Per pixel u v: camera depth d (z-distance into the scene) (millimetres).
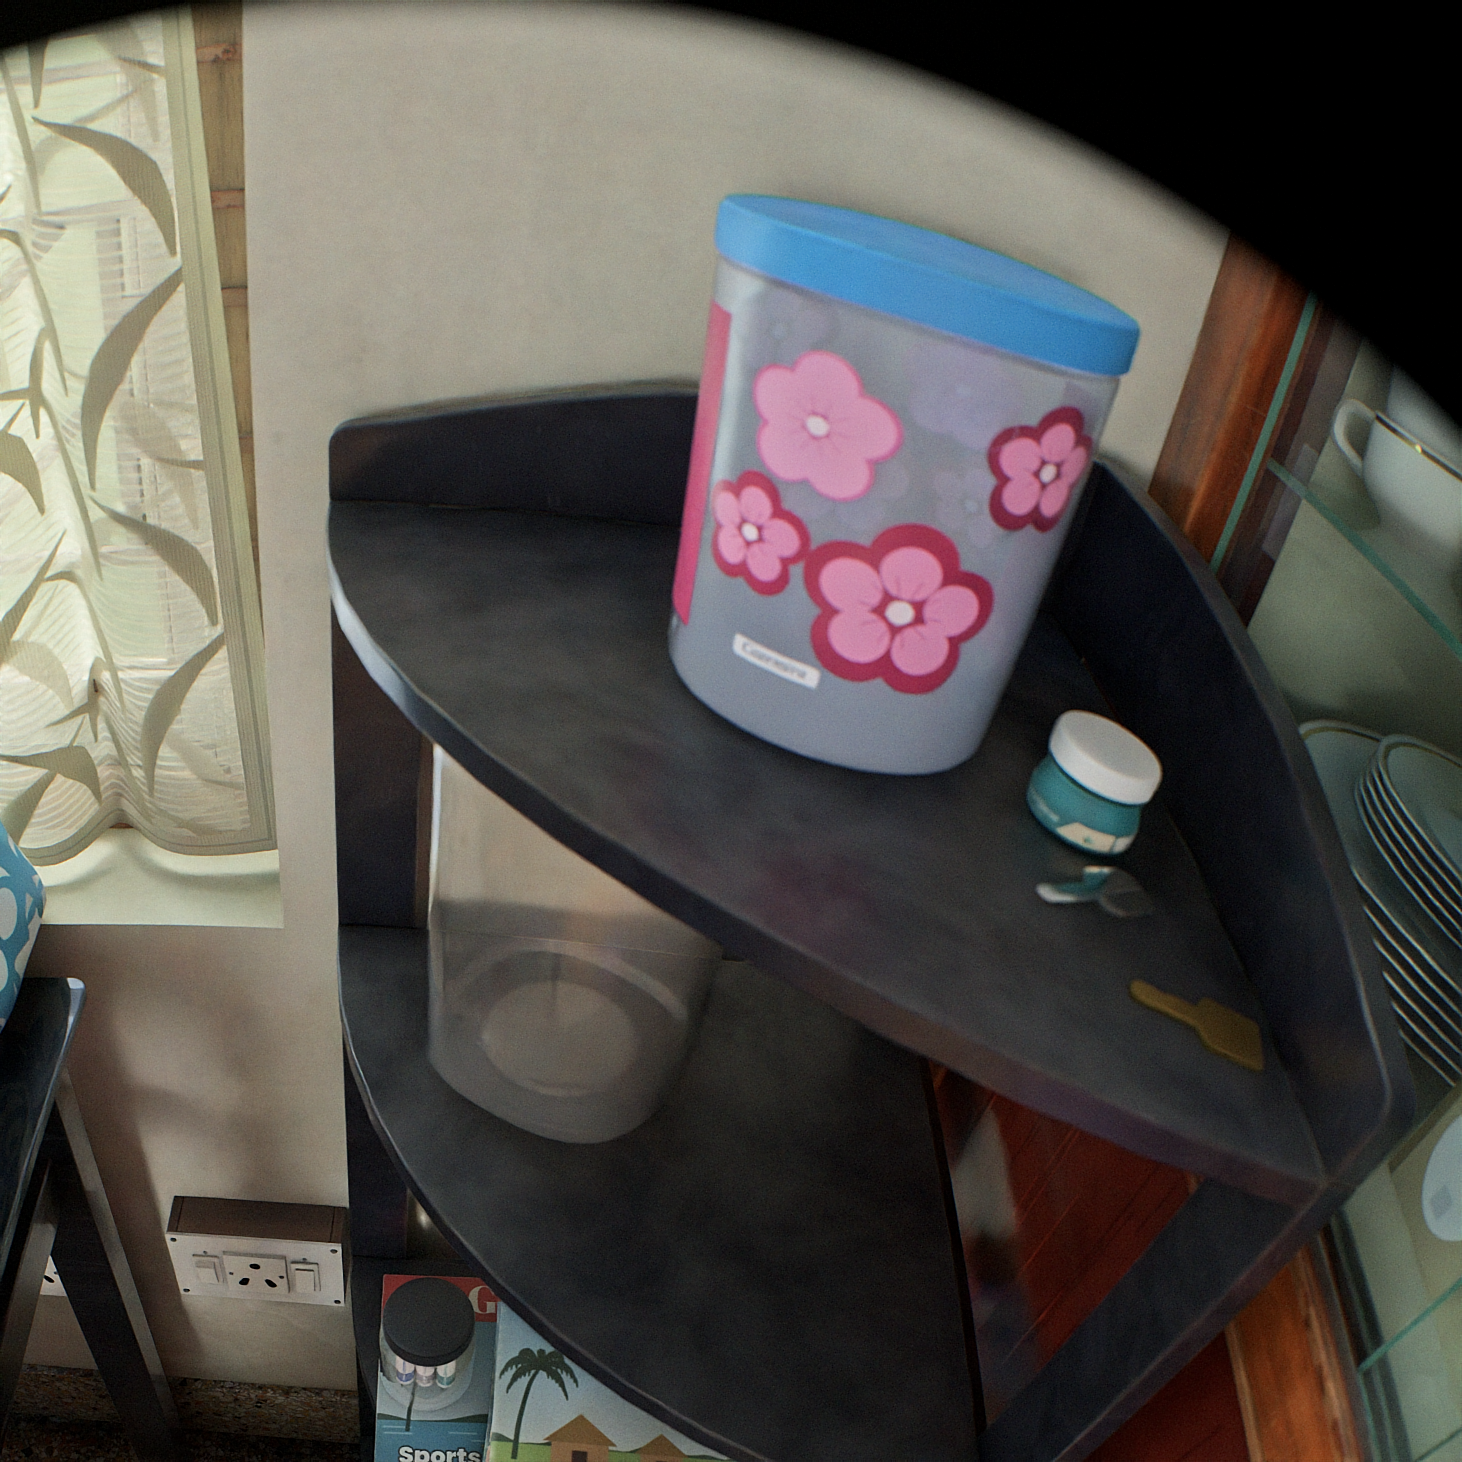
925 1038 328
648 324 389
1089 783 341
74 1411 1429
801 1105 661
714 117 284
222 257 427
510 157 315
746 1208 628
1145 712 392
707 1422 574
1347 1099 292
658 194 325
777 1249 618
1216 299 291
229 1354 1296
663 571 438
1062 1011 327
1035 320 206
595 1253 613
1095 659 427
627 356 406
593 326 393
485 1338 1007
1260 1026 333
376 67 273
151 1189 1038
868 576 301
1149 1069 319
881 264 207
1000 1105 659
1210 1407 431
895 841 357
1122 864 365
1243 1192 353
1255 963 339
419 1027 675
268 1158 989
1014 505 267
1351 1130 291
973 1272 693
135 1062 891
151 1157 997
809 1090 667
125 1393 1198
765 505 299
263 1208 1039
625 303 380
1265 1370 390
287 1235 1028
